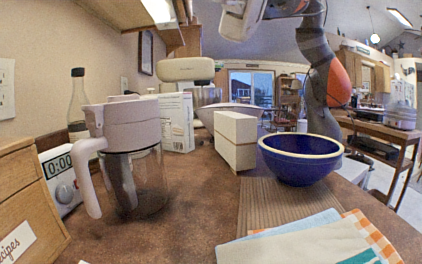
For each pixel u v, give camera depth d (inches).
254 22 7.58
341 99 21.71
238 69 230.03
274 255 4.37
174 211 8.16
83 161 4.96
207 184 11.03
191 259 5.16
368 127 38.76
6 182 2.37
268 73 234.32
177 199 9.29
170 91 31.73
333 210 5.74
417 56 77.90
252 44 189.77
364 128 41.23
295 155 7.79
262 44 188.70
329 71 21.04
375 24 103.62
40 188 3.94
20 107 7.09
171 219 7.51
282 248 4.53
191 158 15.97
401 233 3.29
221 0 5.01
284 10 10.01
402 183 48.66
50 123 10.79
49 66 9.92
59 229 4.38
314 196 8.21
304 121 118.82
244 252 4.77
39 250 2.89
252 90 238.54
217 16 141.08
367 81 165.68
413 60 78.63
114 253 4.95
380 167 72.45
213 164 14.40
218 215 7.83
